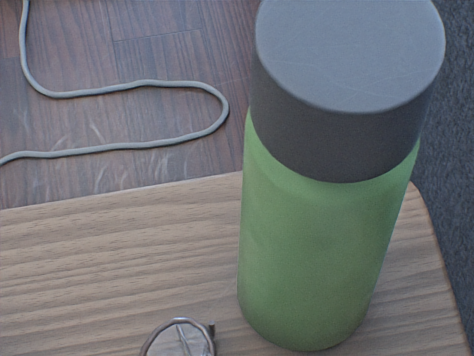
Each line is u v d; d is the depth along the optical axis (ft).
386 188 1.358
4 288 1.840
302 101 1.188
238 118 3.940
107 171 3.826
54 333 1.805
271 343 1.806
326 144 1.239
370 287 1.665
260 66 1.220
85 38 4.090
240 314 1.829
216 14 4.155
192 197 1.930
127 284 1.849
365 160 1.270
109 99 3.965
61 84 3.991
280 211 1.410
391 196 1.386
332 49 1.219
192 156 3.862
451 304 1.846
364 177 1.306
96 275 1.856
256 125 1.325
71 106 3.948
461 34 2.528
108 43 4.081
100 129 3.905
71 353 1.789
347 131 1.210
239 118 3.940
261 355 1.796
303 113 1.205
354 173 1.292
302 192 1.349
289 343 1.763
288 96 1.198
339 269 1.517
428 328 1.824
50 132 3.895
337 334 1.749
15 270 1.856
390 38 1.228
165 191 1.934
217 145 3.886
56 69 4.021
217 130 3.915
